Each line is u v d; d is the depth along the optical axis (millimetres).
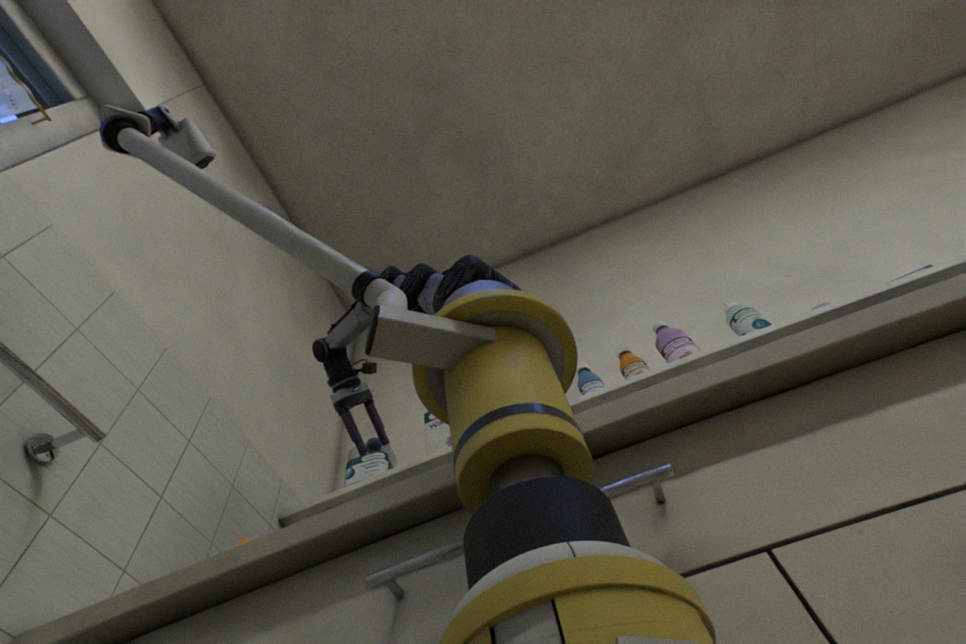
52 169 1114
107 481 936
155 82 1656
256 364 1554
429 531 658
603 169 2367
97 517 895
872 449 549
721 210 2218
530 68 2122
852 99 2370
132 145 772
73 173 1165
